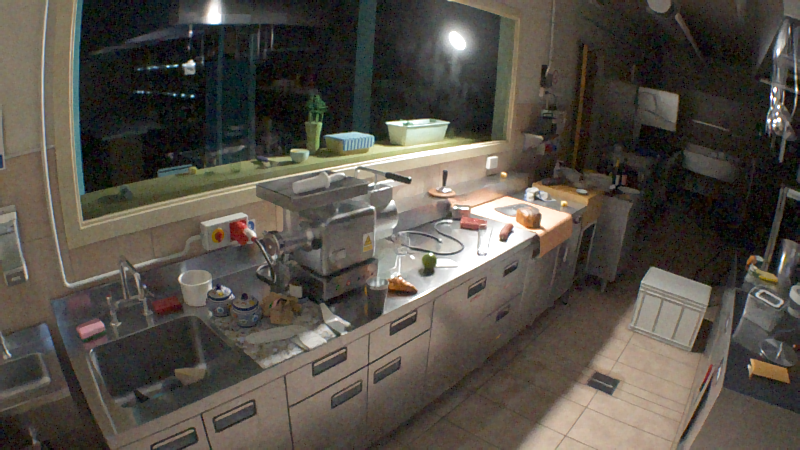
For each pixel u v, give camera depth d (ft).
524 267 8.965
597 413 7.924
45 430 3.488
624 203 11.787
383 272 6.864
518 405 8.261
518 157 12.438
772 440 3.670
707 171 24.694
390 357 6.236
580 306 12.079
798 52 4.519
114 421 3.350
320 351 5.026
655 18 15.642
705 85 25.033
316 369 5.206
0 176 3.553
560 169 13.609
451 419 7.881
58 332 4.525
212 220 6.012
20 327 4.055
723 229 12.258
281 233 5.457
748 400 3.931
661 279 10.603
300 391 5.041
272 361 4.634
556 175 13.307
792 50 4.549
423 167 9.346
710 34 16.468
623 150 19.326
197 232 5.939
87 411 4.987
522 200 10.975
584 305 12.136
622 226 11.977
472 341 8.089
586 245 12.851
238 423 4.420
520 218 9.237
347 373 5.612
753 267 7.393
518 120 11.909
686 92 26.152
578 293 12.819
